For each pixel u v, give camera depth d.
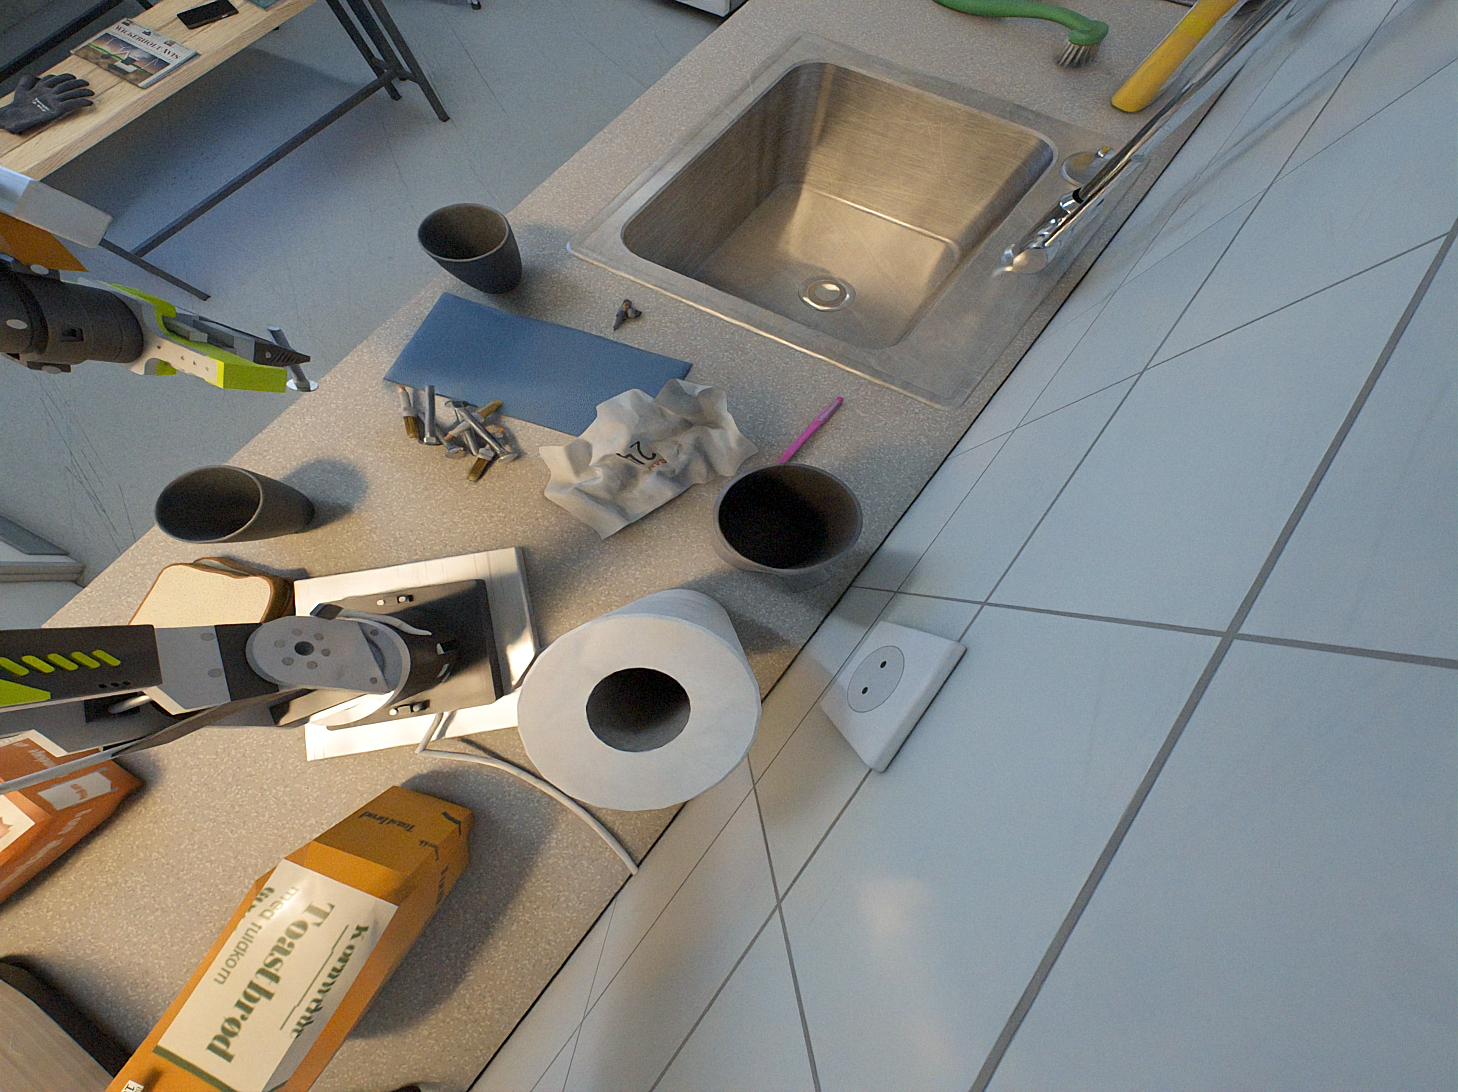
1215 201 0.318
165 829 0.362
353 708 0.293
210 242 1.549
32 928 0.347
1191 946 0.080
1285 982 0.069
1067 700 0.137
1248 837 0.084
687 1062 0.164
